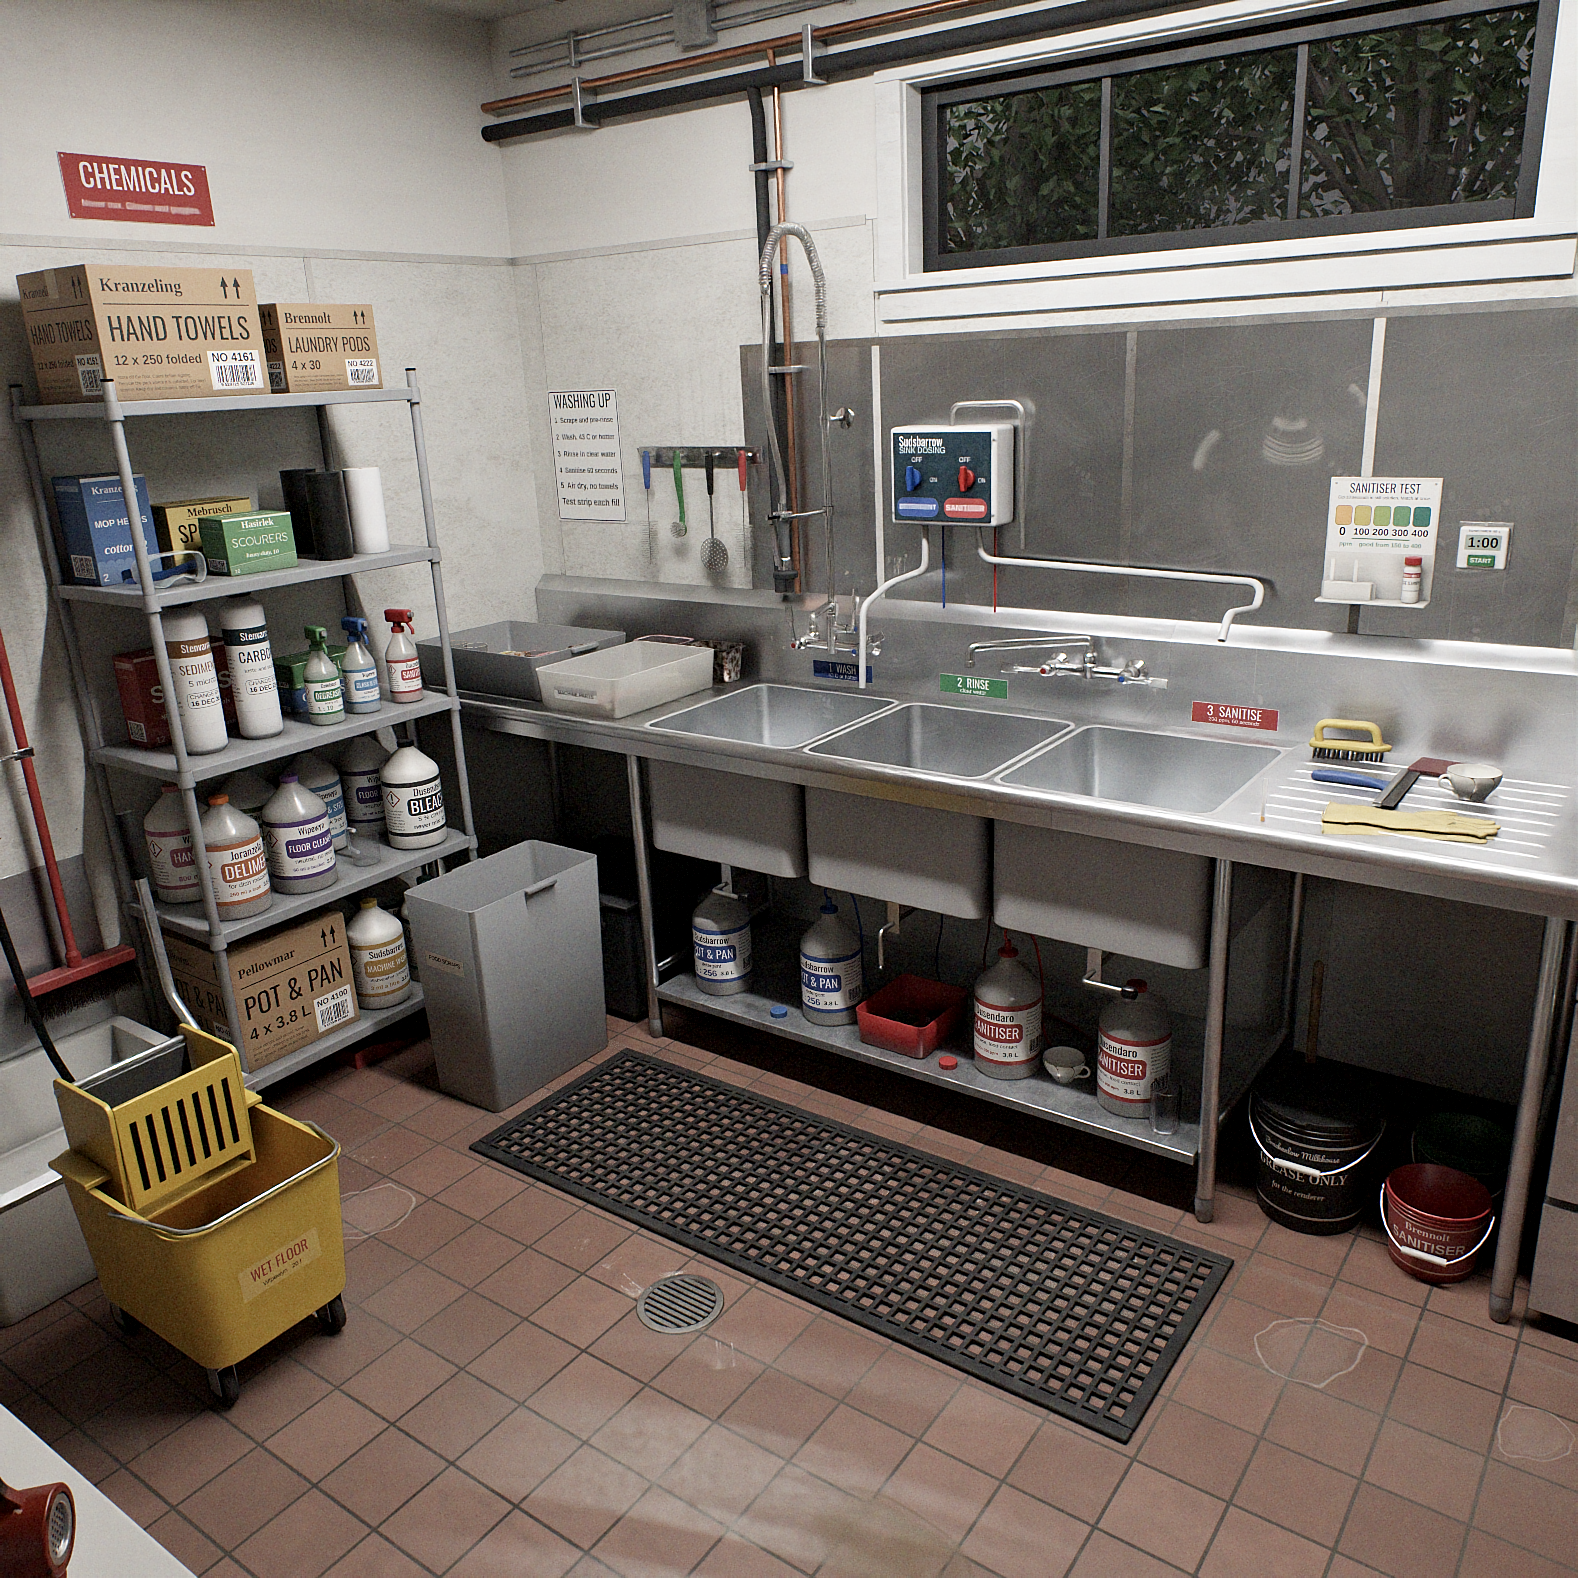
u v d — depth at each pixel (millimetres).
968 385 3242
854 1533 2065
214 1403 2393
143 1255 2316
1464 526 2674
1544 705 2645
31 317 2845
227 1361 2325
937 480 3246
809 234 3213
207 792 3454
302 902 3240
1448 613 2749
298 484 3344
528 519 4218
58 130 2928
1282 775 2729
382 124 3583
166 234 3155
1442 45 4334
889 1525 2076
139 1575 978
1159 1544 2022
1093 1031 3234
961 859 2870
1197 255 2816
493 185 3914
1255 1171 2923
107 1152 2365
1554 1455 2149
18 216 2888
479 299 3934
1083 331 3034
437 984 3271
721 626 3857
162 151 3119
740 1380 2389
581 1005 3474
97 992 3216
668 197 3610
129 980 3260
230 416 3353
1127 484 3073
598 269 3823
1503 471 2618
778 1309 2564
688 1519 2105
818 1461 2204
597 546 4133
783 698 3695
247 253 3323
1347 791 2614
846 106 3228
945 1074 3071
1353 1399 2281
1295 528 2882
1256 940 3203
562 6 3641
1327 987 3130
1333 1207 2673
